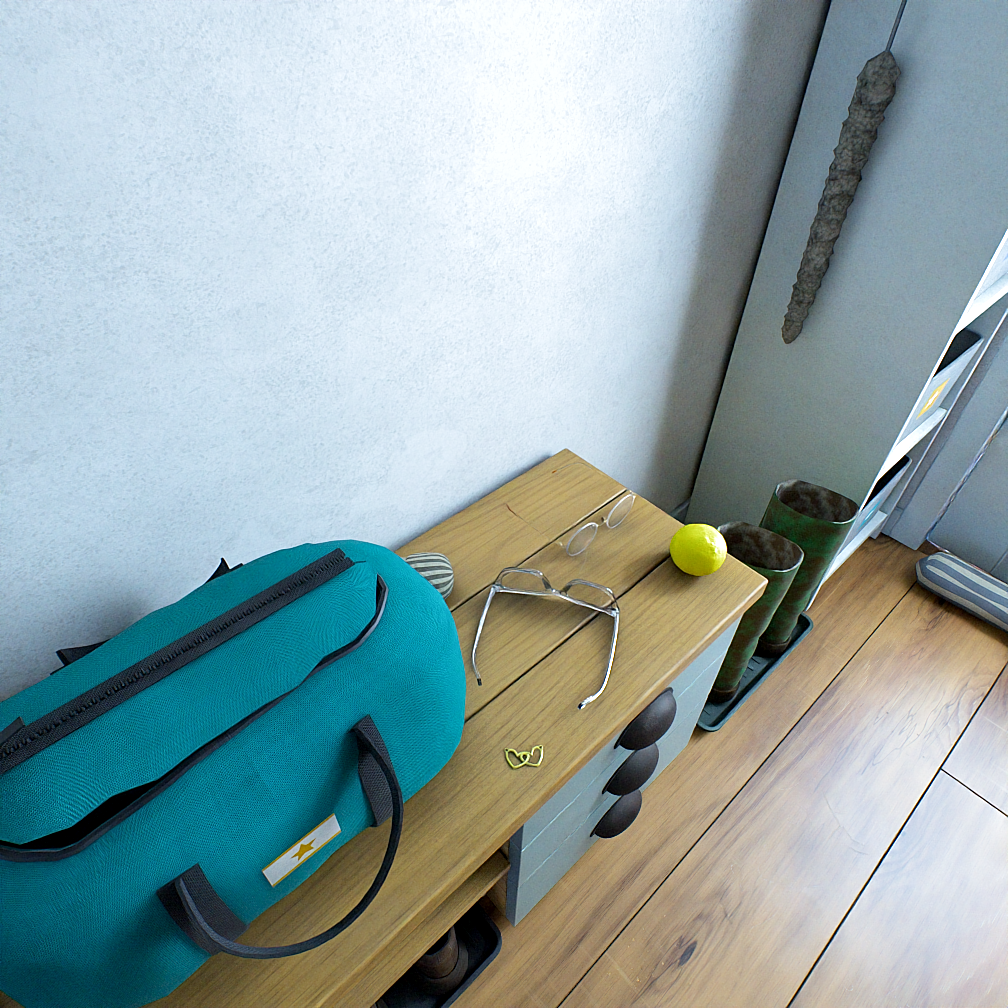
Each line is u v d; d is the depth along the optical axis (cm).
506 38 56.8
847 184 87.4
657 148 77.6
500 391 81.3
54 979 38.0
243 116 46.2
